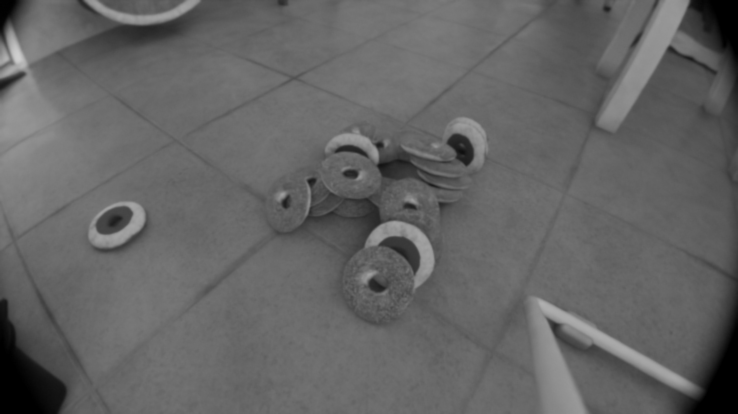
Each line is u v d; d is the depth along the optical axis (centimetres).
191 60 85.0
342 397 32.2
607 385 32.5
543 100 73.3
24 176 53.5
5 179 52.9
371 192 44.7
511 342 36.2
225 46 91.1
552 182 54.5
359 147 49.4
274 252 44.1
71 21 94.1
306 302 39.3
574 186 53.9
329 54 87.4
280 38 95.0
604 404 31.1
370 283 38.9
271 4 118.3
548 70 84.5
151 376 32.6
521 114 68.9
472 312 38.7
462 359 34.9
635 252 44.6
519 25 108.5
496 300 39.8
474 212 49.6
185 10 91.4
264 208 49.4
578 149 61.0
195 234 45.8
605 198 52.1
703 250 44.6
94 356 33.5
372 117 66.9
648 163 58.8
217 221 47.5
